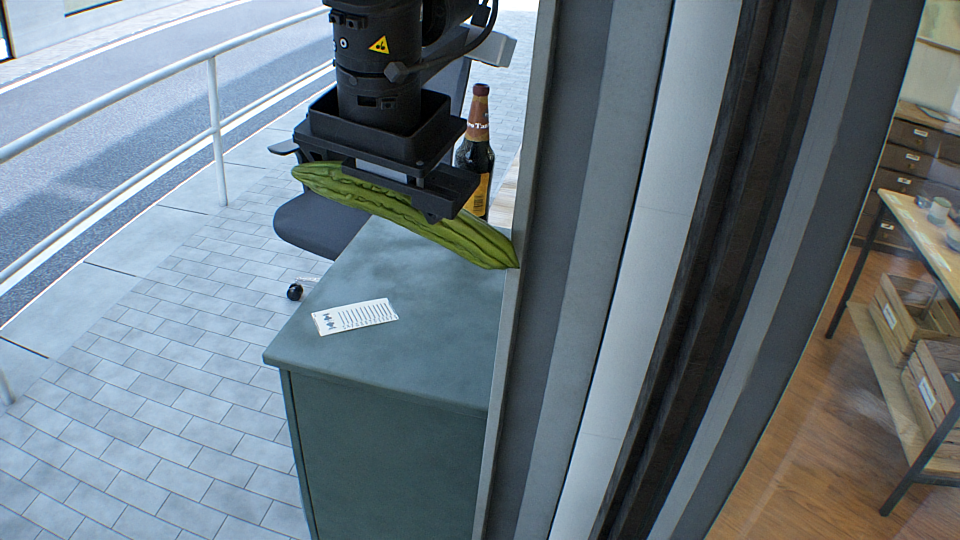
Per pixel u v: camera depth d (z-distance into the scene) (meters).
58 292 2.278
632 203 0.483
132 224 2.803
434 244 1.075
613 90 0.441
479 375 0.805
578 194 0.541
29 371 1.867
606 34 0.465
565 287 0.538
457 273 1.004
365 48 0.358
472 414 0.763
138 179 2.298
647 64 0.425
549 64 0.448
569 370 0.582
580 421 0.628
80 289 2.316
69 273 2.402
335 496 0.950
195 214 2.935
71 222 1.951
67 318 2.147
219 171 2.923
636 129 0.452
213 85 2.687
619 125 0.453
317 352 0.812
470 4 0.411
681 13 0.392
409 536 0.964
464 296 0.952
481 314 0.917
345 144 0.410
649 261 0.494
